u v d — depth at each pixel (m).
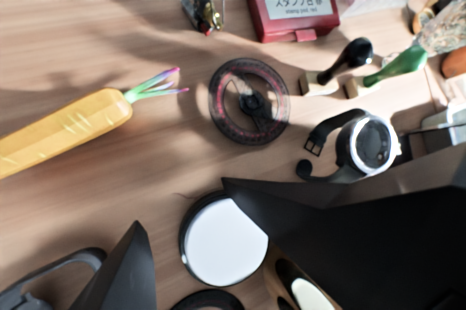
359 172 0.117
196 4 0.130
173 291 0.138
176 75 0.143
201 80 0.149
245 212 0.075
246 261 0.120
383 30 0.210
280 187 0.054
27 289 0.114
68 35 0.124
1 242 0.111
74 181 0.123
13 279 0.112
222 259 0.115
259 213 0.064
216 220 0.115
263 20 0.147
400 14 0.219
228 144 0.154
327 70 0.150
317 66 0.182
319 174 0.180
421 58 0.134
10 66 0.115
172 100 0.142
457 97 0.247
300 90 0.174
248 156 0.159
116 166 0.130
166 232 0.138
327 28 0.172
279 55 0.170
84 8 0.127
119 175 0.130
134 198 0.133
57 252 0.119
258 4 0.146
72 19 0.125
